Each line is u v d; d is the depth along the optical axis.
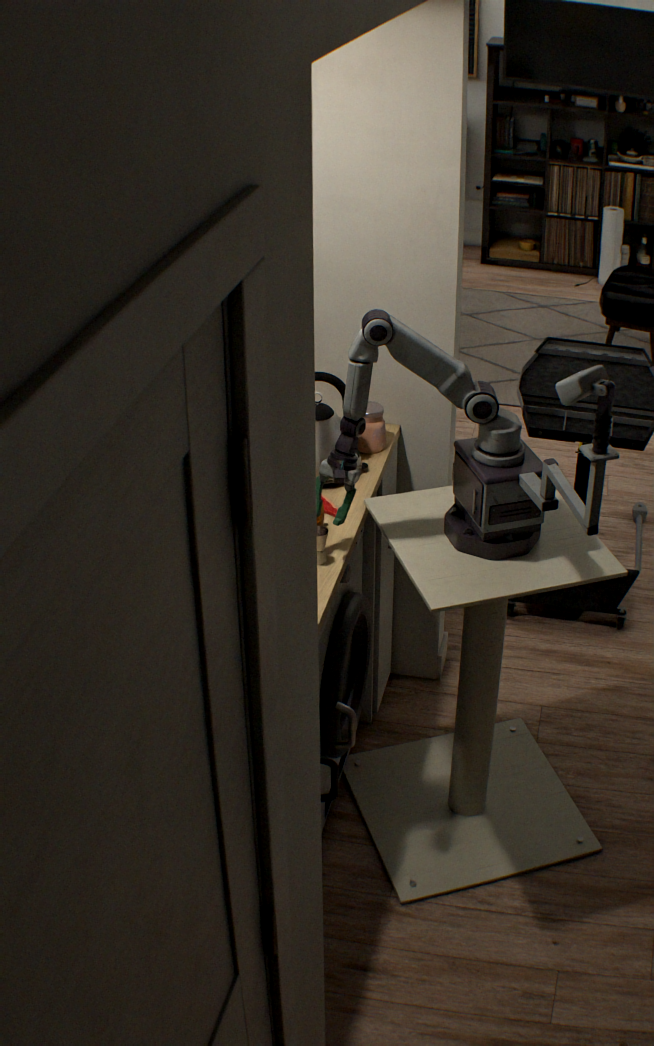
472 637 2.893
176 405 1.052
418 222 3.004
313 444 1.611
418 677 3.785
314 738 1.865
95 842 0.979
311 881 1.994
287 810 1.723
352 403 2.565
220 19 1.004
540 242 7.428
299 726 1.739
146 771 1.099
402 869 3.044
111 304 0.869
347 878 3.035
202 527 1.171
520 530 2.683
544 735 3.528
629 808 3.236
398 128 2.880
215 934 1.415
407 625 3.690
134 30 0.821
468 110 7.211
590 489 2.205
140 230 0.904
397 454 3.382
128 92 0.833
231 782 1.391
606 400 2.095
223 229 1.056
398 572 3.593
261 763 1.479
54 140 0.729
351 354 2.514
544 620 4.047
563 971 2.730
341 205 3.028
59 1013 0.916
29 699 0.825
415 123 2.862
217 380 1.161
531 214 7.485
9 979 0.813
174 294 0.954
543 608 4.109
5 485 0.701
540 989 2.683
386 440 3.242
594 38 6.196
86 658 0.926
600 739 3.503
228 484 1.243
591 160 6.844
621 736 3.511
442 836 3.149
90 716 0.946
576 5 6.137
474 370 5.867
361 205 3.016
